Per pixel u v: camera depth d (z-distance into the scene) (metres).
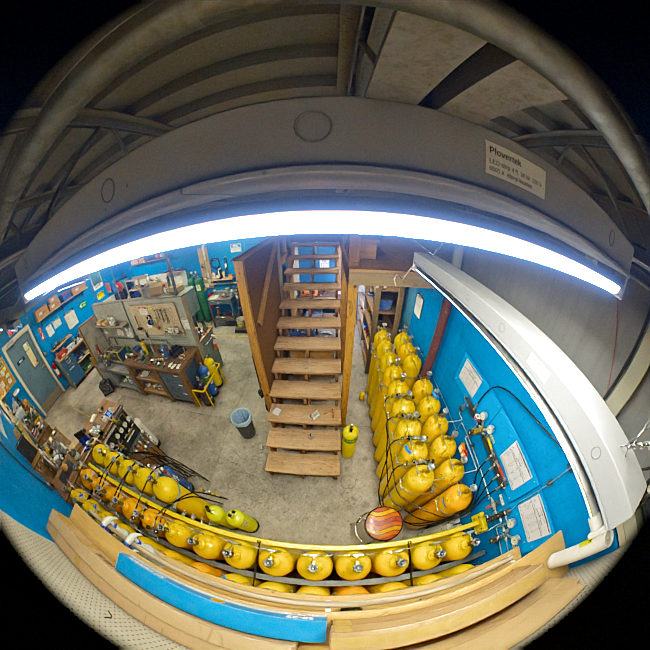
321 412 2.613
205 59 0.149
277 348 2.903
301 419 2.522
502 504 0.771
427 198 1.348
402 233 0.127
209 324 5.691
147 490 1.086
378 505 1.974
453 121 0.075
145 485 1.046
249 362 4.316
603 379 0.390
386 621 0.201
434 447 1.526
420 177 0.098
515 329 0.361
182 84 0.197
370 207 0.117
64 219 0.099
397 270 1.700
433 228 0.119
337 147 0.096
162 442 2.547
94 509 0.671
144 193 0.105
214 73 0.197
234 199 1.419
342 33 0.113
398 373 2.277
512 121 0.264
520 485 0.684
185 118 0.358
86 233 0.110
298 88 0.328
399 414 1.876
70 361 2.940
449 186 0.100
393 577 0.709
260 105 0.079
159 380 2.987
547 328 0.848
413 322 2.940
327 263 5.054
